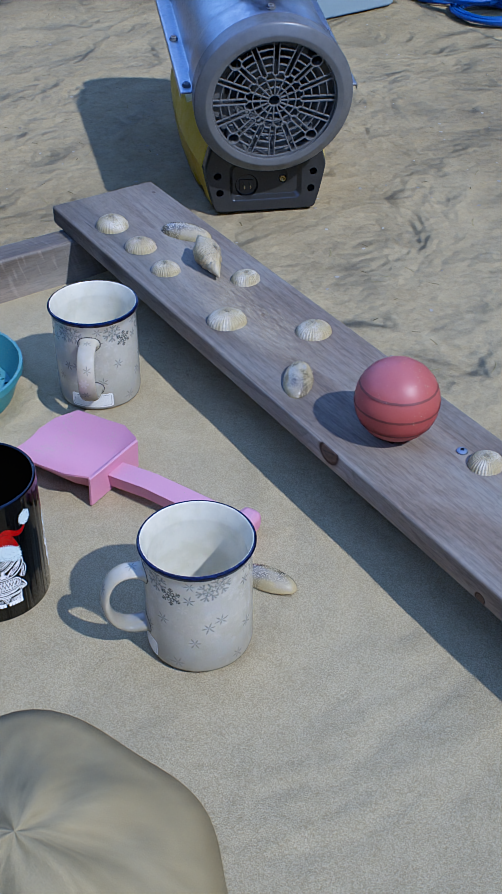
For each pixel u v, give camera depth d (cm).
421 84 237.6
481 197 195.4
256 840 76.4
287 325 114.3
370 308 165.3
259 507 103.3
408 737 83.0
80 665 88.7
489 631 91.4
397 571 96.6
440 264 176.1
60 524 101.8
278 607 93.6
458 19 272.2
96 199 137.4
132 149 211.0
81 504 103.9
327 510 103.1
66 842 69.8
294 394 104.1
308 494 105.0
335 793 79.1
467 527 90.0
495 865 74.8
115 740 82.4
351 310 164.8
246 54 177.5
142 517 102.5
